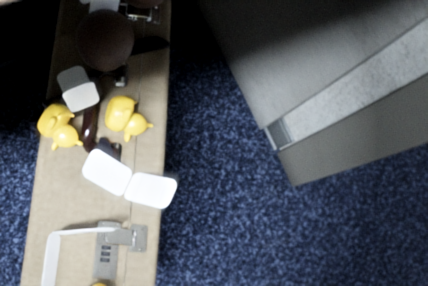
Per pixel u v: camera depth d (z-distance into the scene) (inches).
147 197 15.87
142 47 18.13
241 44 31.11
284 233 30.46
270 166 31.89
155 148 17.23
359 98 22.15
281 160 31.73
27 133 32.57
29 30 35.02
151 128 17.46
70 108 16.47
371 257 29.84
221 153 32.17
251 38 29.51
